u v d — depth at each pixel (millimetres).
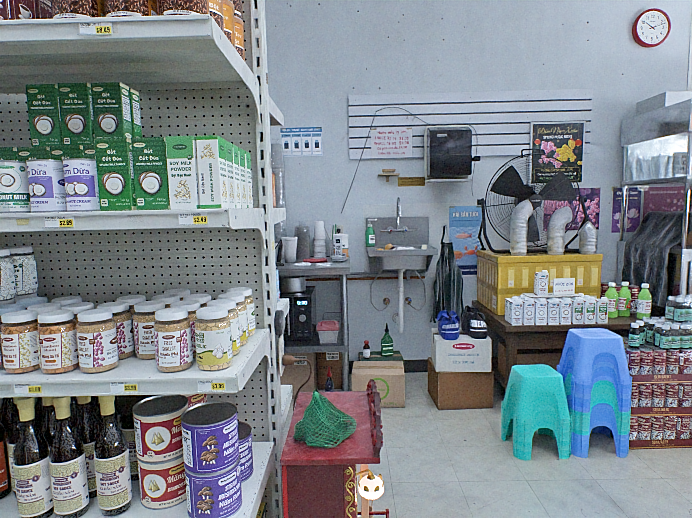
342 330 2812
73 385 987
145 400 1162
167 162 946
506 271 2836
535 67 3180
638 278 3024
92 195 970
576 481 2051
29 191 973
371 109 3206
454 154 3016
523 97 3186
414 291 3373
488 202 3052
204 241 1352
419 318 3397
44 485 1056
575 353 2264
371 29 3162
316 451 1179
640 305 2686
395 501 1941
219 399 1409
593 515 1826
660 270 2825
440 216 3303
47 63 1093
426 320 3398
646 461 2196
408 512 1869
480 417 2690
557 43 3160
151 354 1090
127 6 865
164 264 1362
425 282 3365
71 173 951
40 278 1370
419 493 1991
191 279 1366
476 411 2769
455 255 3333
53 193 969
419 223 3299
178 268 1363
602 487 2004
